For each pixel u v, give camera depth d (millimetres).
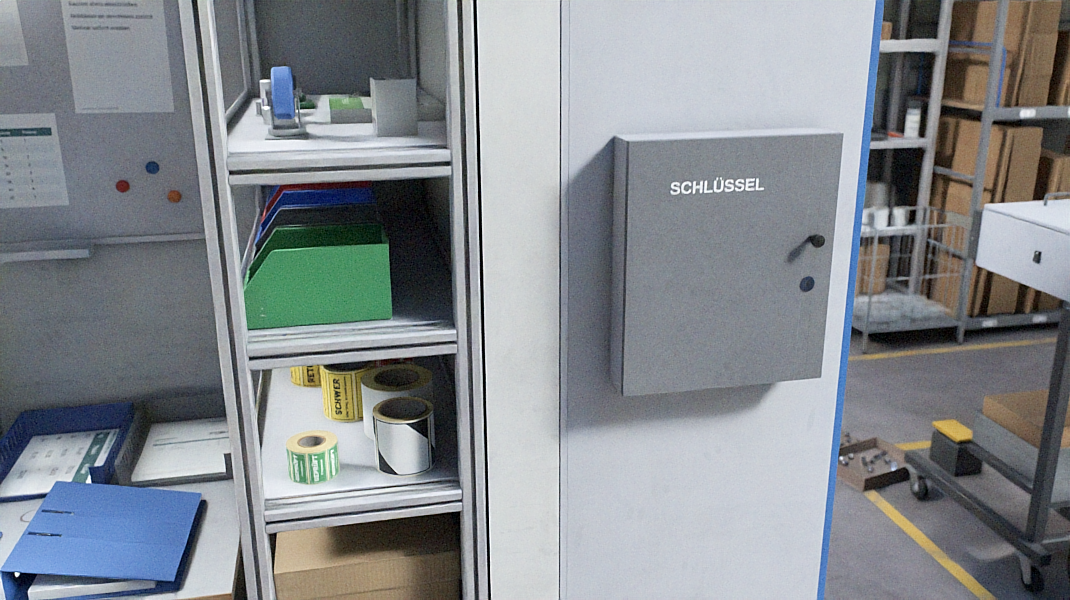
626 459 1585
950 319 4944
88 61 2075
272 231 1714
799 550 1721
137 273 2246
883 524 3243
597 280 1477
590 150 1412
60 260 2200
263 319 1442
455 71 1335
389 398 1662
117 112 2119
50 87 2075
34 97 2074
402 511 1523
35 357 2252
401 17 2146
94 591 1657
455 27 1318
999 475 3571
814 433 1651
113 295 2249
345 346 1420
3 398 2265
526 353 1488
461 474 1529
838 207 1530
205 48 1256
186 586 1683
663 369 1464
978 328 5162
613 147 1419
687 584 1689
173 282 2270
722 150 1378
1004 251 2955
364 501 1505
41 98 2077
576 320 1489
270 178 1324
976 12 4886
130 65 2096
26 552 1661
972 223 3094
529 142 1389
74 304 2236
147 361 2313
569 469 1567
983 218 3040
